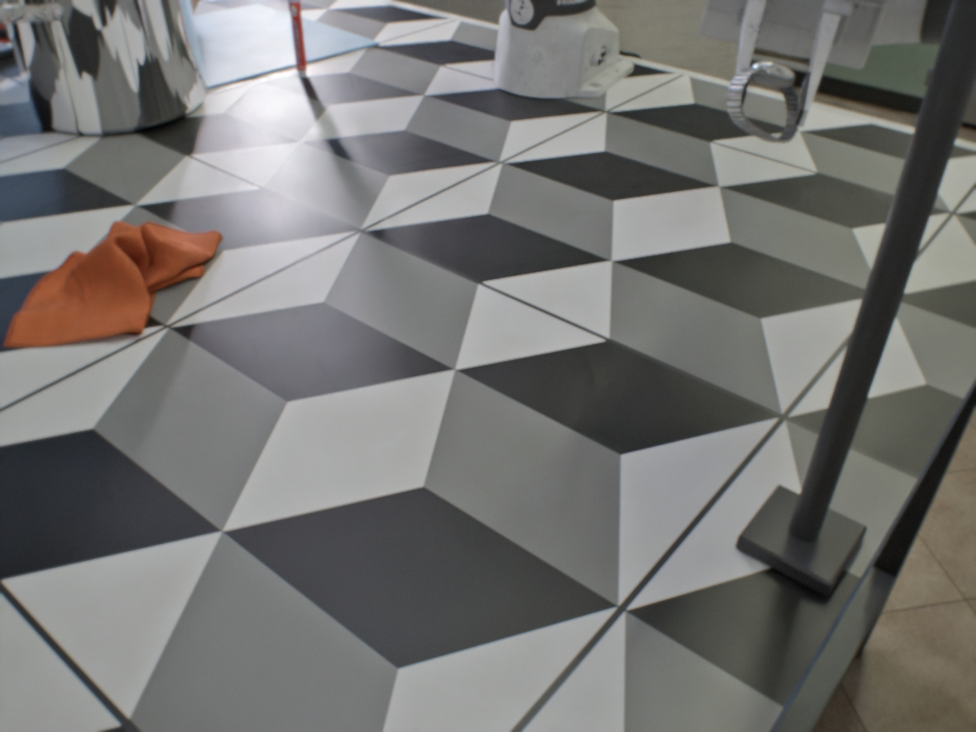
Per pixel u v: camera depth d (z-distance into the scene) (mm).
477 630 474
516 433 608
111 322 701
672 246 833
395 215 876
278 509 545
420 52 1324
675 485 568
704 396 645
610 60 1235
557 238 842
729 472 579
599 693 444
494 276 781
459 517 542
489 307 739
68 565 505
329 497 555
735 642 470
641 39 2748
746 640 471
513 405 633
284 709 433
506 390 647
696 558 518
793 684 449
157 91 1034
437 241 833
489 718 431
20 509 540
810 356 689
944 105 354
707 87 1214
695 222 874
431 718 431
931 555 1705
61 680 443
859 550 524
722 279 784
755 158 1011
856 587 514
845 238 853
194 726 424
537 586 499
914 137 371
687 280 781
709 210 897
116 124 1029
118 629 470
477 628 475
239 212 877
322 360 674
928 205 381
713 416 626
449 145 1026
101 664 451
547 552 520
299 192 917
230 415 619
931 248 840
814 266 806
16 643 460
